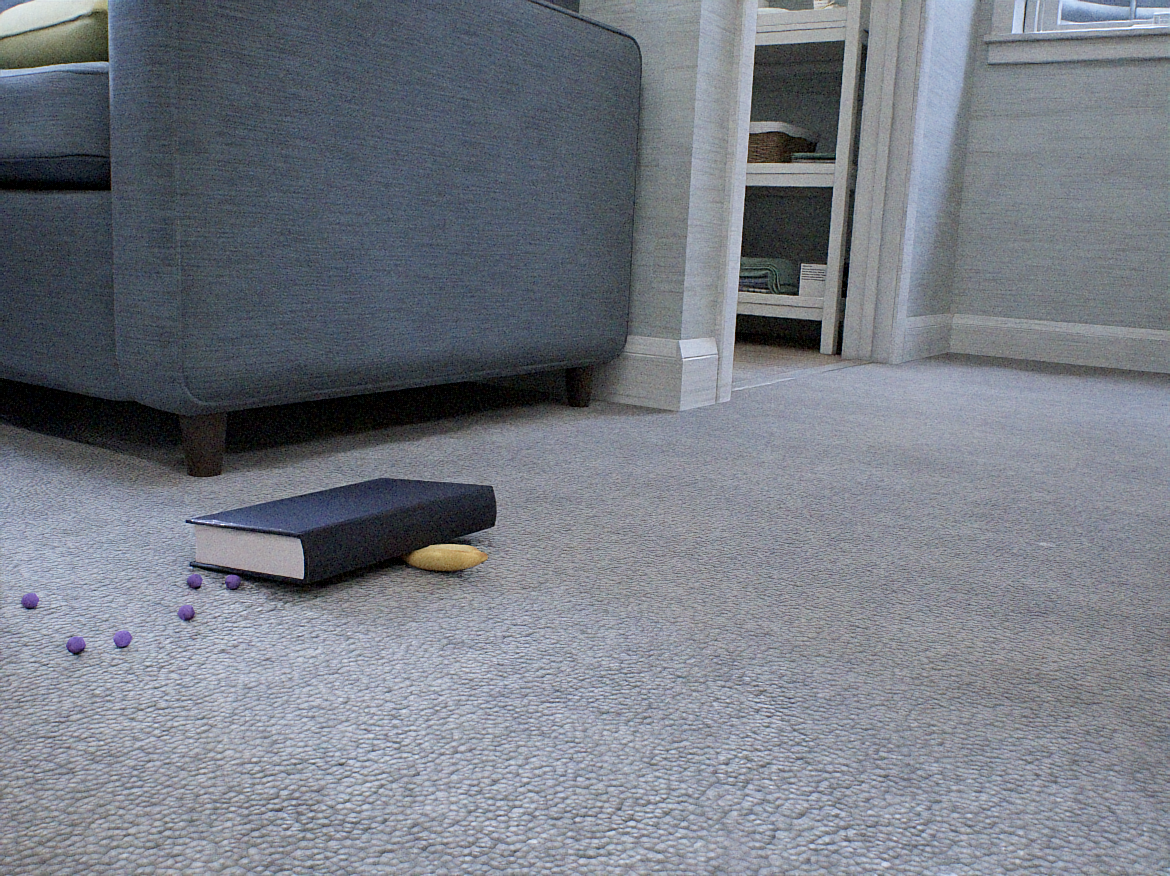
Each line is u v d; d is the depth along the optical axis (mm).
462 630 712
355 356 1201
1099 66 2844
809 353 2872
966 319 3119
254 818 469
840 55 3118
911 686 653
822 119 3290
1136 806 515
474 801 494
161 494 1031
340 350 1178
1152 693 656
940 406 1940
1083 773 547
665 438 1473
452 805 490
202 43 982
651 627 735
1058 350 2983
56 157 1078
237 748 533
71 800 475
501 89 1354
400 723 570
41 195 1139
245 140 1034
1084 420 1852
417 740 552
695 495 1138
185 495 1032
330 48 1108
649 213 1729
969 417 1819
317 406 1601
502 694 614
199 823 463
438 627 715
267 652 657
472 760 534
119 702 576
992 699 638
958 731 592
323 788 499
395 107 1203
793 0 3292
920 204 2750
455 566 814
